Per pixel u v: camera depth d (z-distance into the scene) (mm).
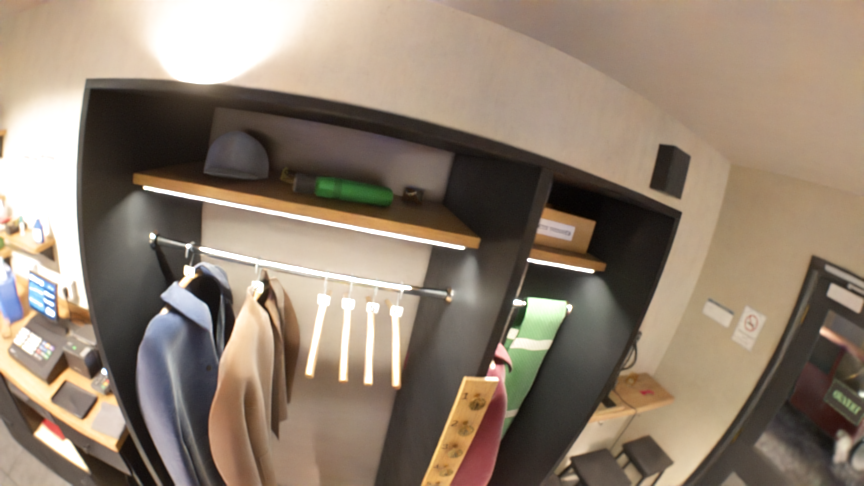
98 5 562
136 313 578
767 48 400
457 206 944
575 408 805
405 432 1045
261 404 654
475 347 644
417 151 1042
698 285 1560
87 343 688
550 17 811
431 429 793
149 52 727
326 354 1185
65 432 457
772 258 1077
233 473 544
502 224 633
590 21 745
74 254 822
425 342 1011
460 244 721
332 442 1331
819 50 258
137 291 583
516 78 1044
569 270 991
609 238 835
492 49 998
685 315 1612
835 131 423
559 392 894
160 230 679
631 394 1443
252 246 1012
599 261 831
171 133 641
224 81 846
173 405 525
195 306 642
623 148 1208
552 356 977
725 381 1201
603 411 1263
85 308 892
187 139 735
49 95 589
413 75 978
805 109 477
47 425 526
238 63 840
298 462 1340
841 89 279
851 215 600
